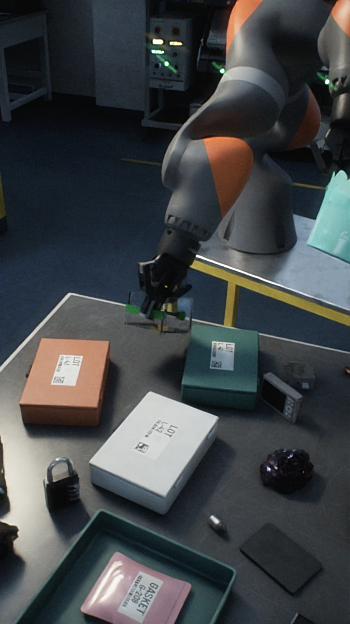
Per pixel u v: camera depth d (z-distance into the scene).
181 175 1.128
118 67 5.323
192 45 4.743
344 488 1.011
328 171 1.052
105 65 5.352
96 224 3.736
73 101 5.898
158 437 1.028
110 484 0.981
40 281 3.160
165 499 0.935
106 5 5.078
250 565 0.888
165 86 4.781
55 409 1.093
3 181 4.266
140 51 5.188
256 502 0.983
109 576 0.852
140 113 5.477
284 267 1.733
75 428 1.110
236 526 0.944
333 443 1.096
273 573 0.871
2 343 2.710
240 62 1.185
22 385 1.204
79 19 5.464
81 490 0.993
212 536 0.928
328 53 1.065
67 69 5.750
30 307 2.956
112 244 3.523
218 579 0.861
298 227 1.952
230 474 1.030
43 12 5.372
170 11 4.851
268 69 1.171
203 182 1.113
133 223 3.761
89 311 1.428
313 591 0.857
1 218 3.545
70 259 3.362
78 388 1.127
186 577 0.866
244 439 1.098
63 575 0.854
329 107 4.848
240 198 1.769
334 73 1.032
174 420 1.063
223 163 1.109
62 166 4.537
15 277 3.187
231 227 1.833
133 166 4.575
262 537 0.920
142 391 1.199
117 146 4.941
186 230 1.135
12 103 5.296
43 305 2.973
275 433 1.113
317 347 1.334
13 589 0.848
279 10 1.217
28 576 0.865
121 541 0.912
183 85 4.769
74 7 5.423
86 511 0.960
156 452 1.000
